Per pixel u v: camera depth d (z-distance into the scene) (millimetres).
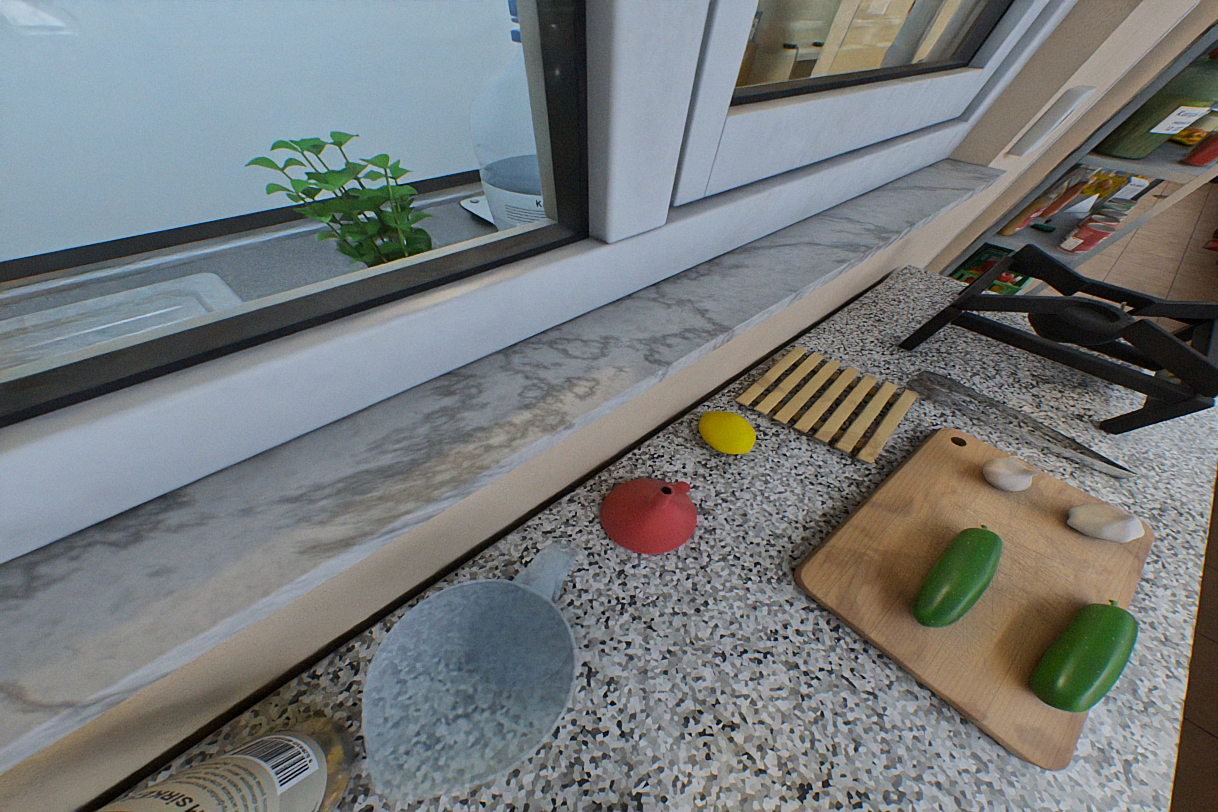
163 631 131
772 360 531
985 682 279
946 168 515
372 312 171
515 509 343
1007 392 506
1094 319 490
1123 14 389
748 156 262
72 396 128
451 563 345
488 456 183
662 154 193
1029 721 265
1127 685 294
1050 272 533
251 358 149
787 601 324
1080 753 266
